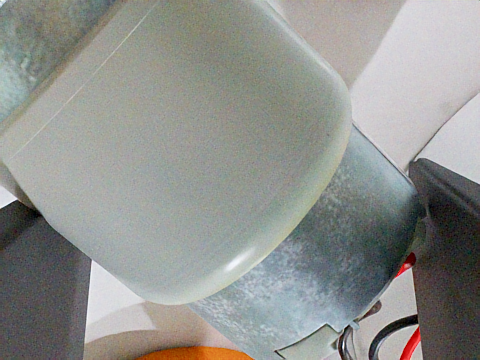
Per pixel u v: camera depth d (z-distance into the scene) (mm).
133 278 94
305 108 87
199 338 224
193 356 220
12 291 83
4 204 205
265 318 94
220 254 87
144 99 81
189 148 83
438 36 189
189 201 84
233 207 85
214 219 85
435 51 190
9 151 86
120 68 80
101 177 84
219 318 98
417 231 96
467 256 85
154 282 92
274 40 88
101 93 81
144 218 86
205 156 83
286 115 86
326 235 90
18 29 84
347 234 90
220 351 223
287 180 85
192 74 82
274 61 87
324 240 90
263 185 85
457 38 189
